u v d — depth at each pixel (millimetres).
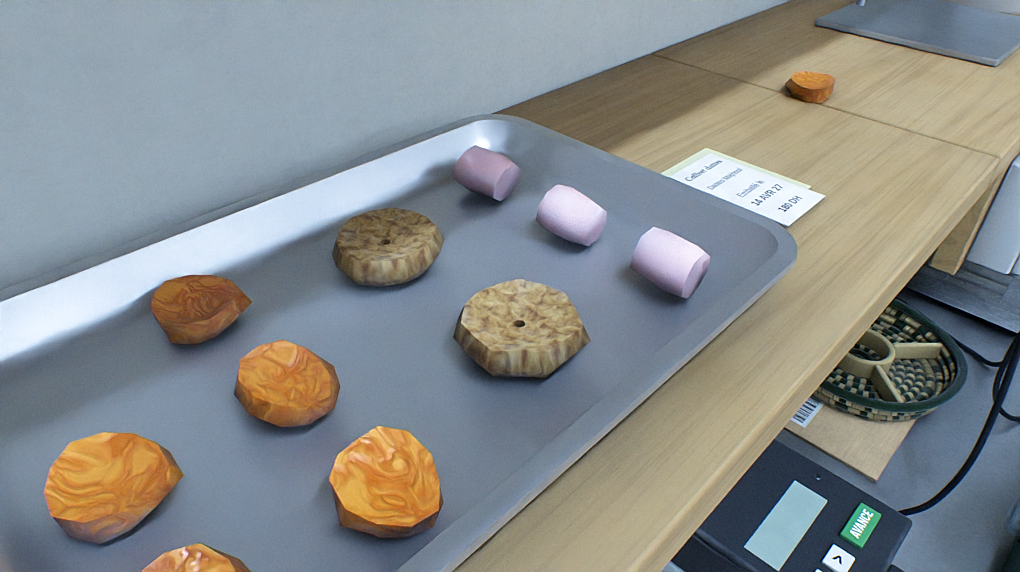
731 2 589
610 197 326
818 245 310
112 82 264
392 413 221
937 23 586
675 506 197
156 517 188
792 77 459
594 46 475
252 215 282
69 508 177
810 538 532
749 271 281
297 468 202
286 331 251
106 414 217
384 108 365
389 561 179
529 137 352
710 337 226
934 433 805
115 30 258
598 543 187
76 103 258
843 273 293
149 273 259
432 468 189
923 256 327
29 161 255
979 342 940
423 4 355
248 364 219
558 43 446
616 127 408
